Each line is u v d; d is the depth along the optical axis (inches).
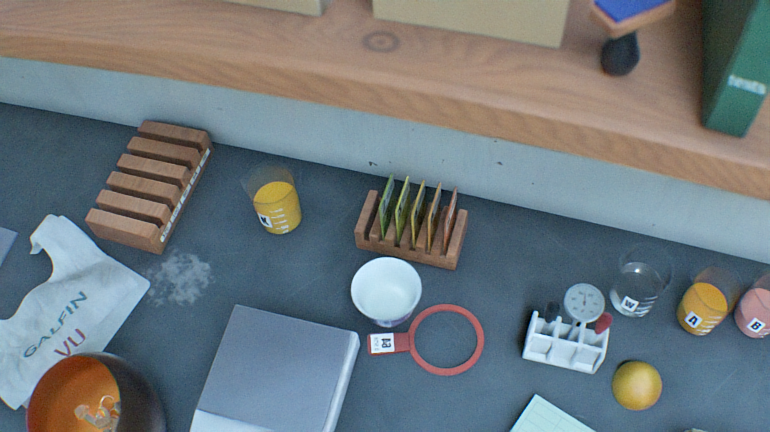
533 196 37.87
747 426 31.41
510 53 20.23
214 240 38.87
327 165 41.33
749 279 35.86
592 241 37.71
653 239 37.58
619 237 37.76
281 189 38.40
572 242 37.73
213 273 37.72
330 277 37.27
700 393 32.60
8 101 46.00
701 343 34.06
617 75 19.33
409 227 36.58
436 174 38.83
